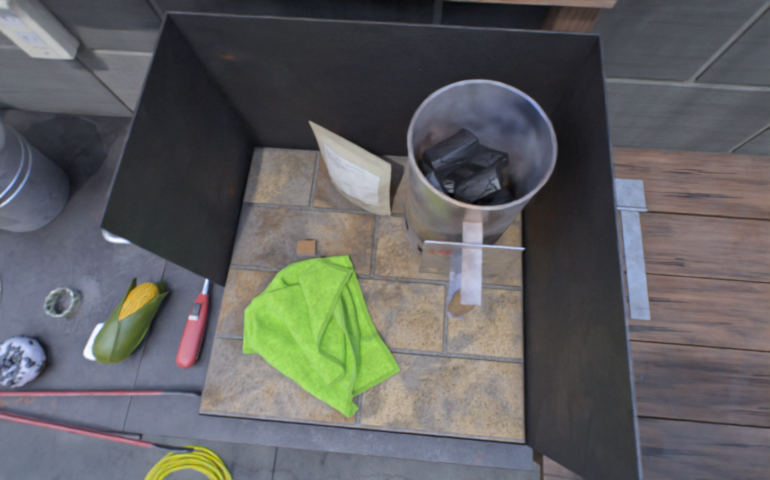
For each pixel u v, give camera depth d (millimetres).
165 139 500
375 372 636
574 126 519
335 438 653
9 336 710
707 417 653
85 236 764
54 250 756
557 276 540
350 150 571
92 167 808
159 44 475
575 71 523
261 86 604
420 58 524
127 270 742
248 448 1376
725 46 573
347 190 663
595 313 426
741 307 705
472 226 476
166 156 505
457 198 551
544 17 546
